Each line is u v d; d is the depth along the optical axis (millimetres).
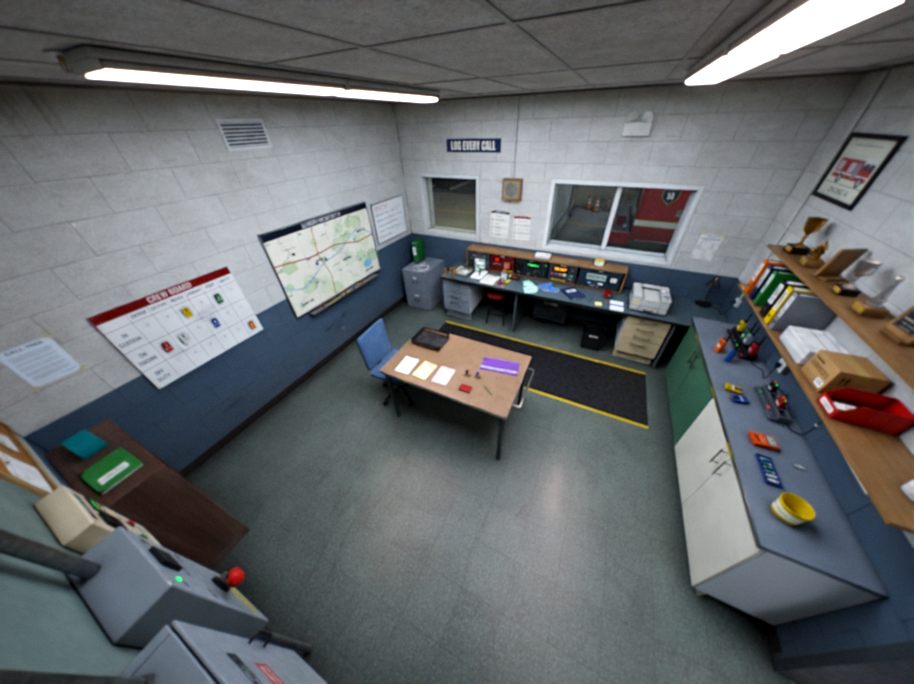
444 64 1480
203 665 624
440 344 2986
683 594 1912
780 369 2158
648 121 2800
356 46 1077
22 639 544
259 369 3053
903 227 1590
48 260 1699
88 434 1767
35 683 438
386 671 1676
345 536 2238
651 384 3423
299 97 2753
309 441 2926
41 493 1188
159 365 2275
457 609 1884
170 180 2088
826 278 1844
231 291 2613
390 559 2112
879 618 1249
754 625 1784
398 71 1643
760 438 1822
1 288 1582
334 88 1744
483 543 2177
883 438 1351
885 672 1224
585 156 3239
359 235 3842
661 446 2777
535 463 2675
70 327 1835
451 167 3979
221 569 2088
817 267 1997
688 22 934
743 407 2059
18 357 1685
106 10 693
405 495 2475
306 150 2937
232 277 2592
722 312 3297
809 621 1529
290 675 873
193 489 1838
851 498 1489
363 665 1697
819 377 1590
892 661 1168
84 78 1495
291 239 3006
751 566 1514
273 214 2798
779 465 1712
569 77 2091
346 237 3653
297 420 3140
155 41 943
